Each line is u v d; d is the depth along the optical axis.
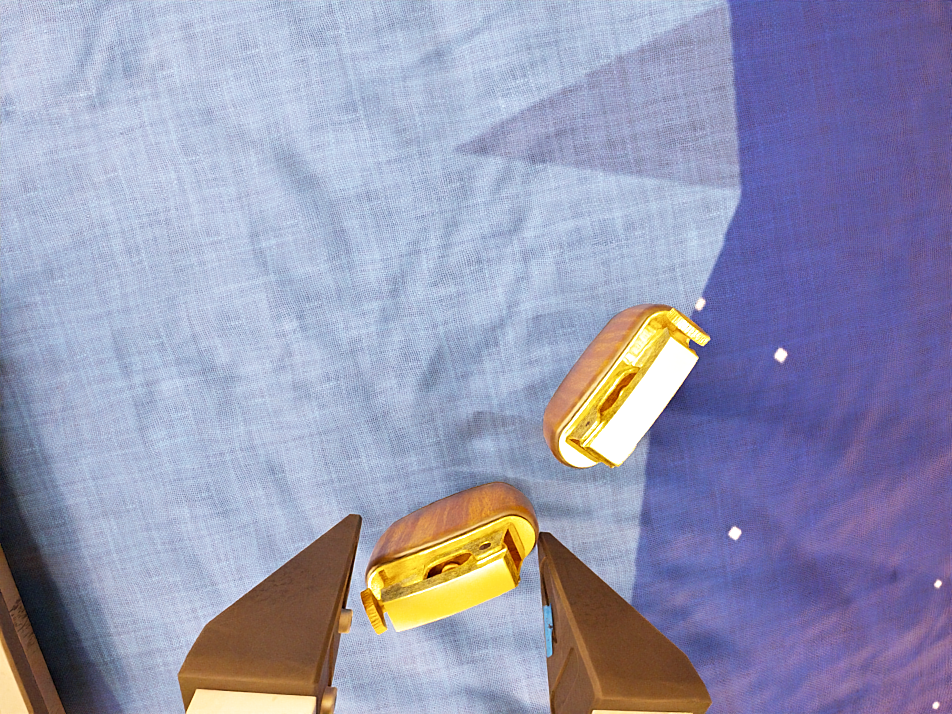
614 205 0.166
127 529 0.175
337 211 0.164
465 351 0.170
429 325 0.169
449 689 0.186
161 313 0.166
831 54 0.161
